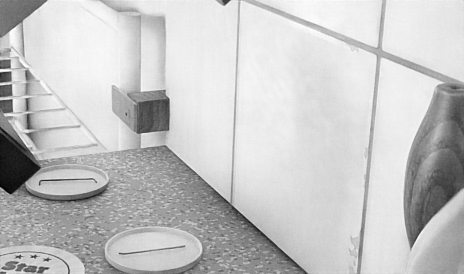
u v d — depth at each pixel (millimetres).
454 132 262
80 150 951
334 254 449
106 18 696
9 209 550
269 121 501
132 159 644
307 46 451
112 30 794
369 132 406
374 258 414
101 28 826
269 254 503
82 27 889
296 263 494
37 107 1136
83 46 893
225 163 566
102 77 841
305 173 468
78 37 908
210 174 591
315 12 440
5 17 57
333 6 424
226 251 505
